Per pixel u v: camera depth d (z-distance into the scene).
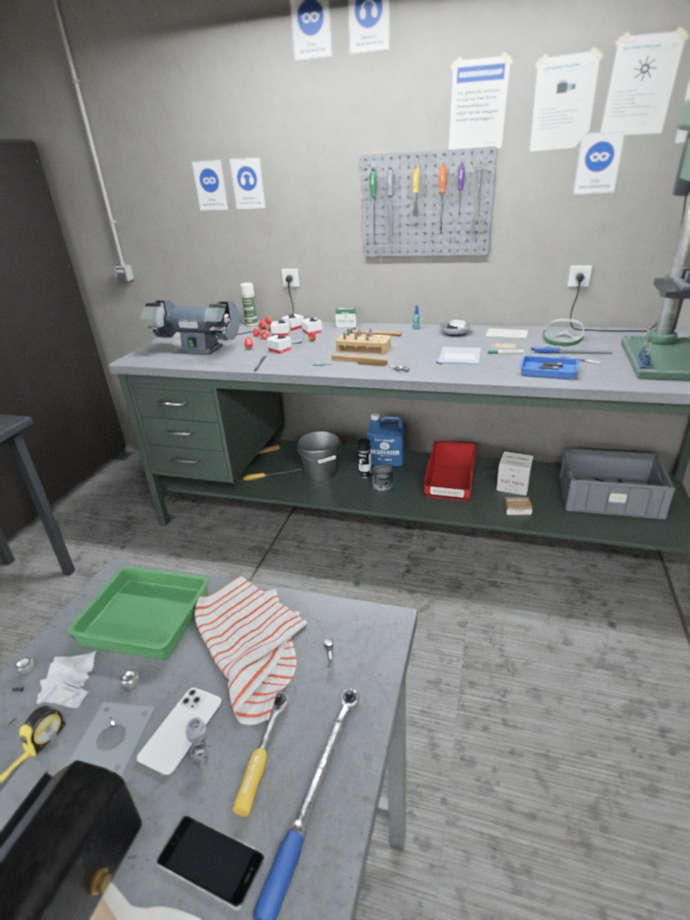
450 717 1.830
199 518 2.924
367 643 1.049
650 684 1.895
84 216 2.926
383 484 2.638
